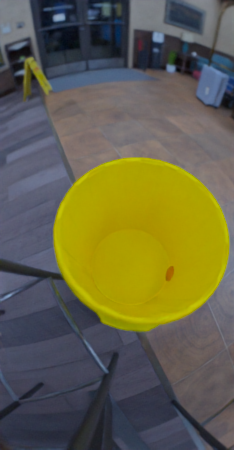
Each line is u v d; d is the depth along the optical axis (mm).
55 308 595
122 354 513
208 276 319
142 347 523
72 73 2205
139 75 2000
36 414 342
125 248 698
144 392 425
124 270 658
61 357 502
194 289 341
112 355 511
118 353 515
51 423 324
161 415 354
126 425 330
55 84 1842
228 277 627
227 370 422
